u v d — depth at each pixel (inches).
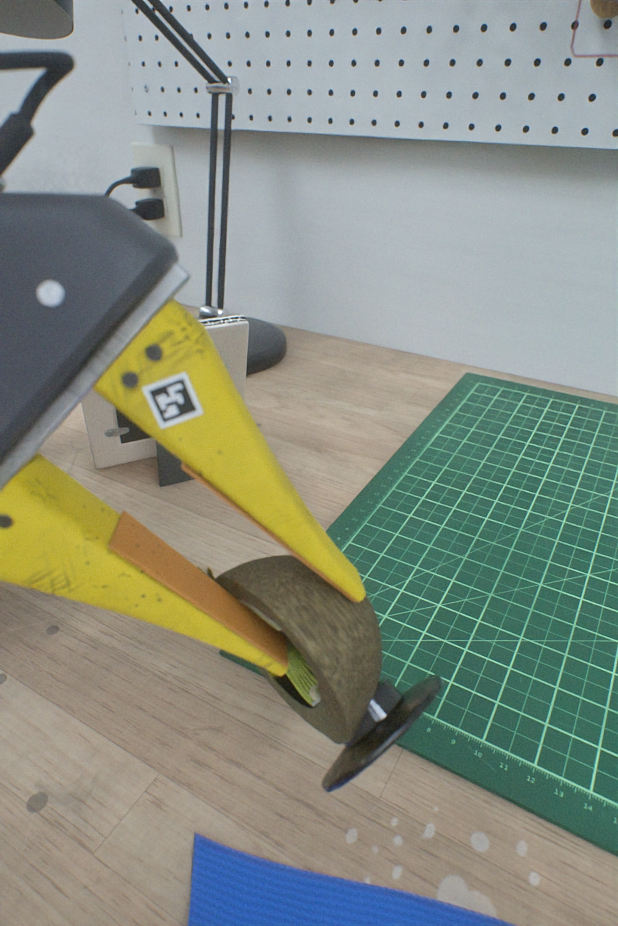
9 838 10.50
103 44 30.02
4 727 12.28
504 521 17.77
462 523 17.68
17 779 11.37
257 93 26.15
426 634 14.17
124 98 30.85
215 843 10.38
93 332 5.90
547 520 17.81
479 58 21.43
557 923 9.47
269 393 25.16
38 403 6.08
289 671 8.76
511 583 15.60
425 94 22.84
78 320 5.82
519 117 21.64
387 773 11.50
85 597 7.15
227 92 24.35
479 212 24.74
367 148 25.83
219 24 25.60
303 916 9.50
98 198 5.74
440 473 19.90
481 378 26.13
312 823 10.72
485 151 23.59
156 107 29.01
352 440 21.95
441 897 9.77
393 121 23.86
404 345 29.27
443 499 18.68
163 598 7.33
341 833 10.58
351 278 29.05
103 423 18.88
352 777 7.34
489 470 20.06
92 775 11.44
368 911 9.57
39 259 5.61
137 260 5.80
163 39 27.20
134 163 32.15
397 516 17.95
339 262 28.98
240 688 13.07
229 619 7.80
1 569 6.84
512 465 20.32
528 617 14.63
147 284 5.93
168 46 27.24
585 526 17.58
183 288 34.75
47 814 10.84
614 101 20.07
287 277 30.85
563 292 24.52
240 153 28.97
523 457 20.75
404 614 14.69
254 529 17.64
